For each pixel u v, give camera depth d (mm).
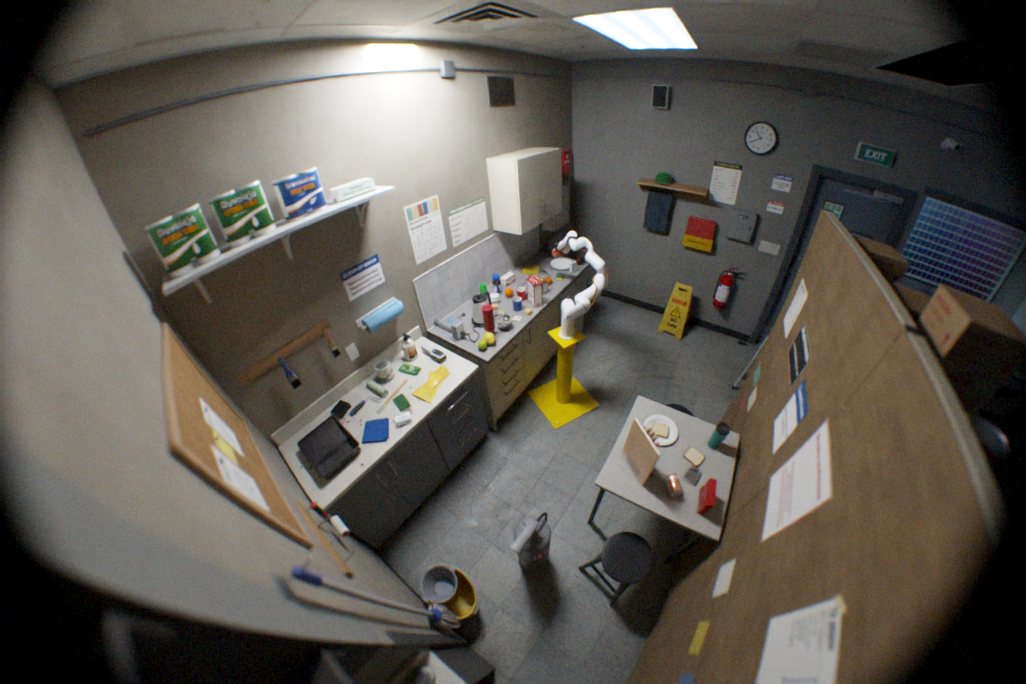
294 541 711
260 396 1441
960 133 1056
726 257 2949
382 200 1752
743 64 1938
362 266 1785
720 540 1180
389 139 1640
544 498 2125
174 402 544
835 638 308
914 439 364
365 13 964
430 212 2083
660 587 1512
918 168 1402
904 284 2803
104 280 493
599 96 2872
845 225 2070
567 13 1255
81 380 264
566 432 2584
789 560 606
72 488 160
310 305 1577
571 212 3851
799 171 2100
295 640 339
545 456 2416
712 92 2229
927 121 1204
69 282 327
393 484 1733
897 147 1456
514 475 2300
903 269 917
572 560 1740
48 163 337
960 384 437
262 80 998
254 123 1049
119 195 711
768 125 2061
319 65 1165
